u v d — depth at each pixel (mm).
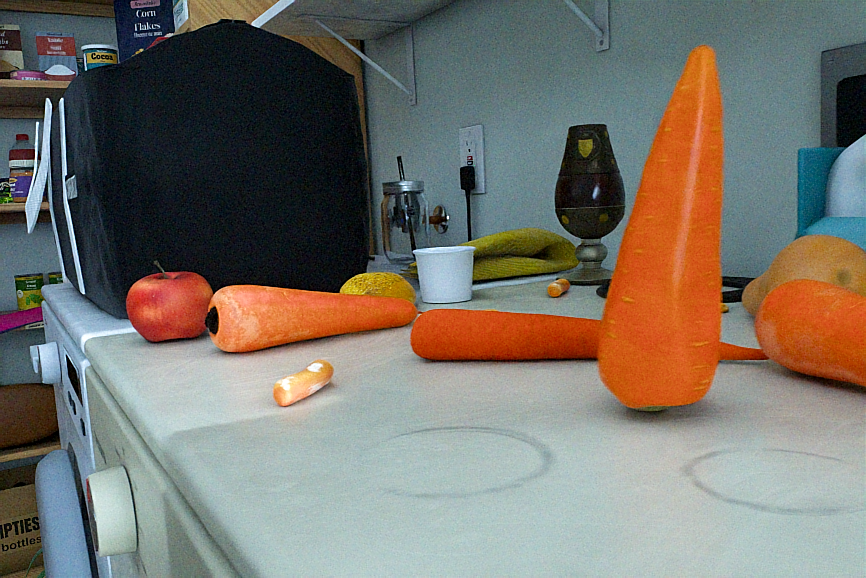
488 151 1265
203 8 1447
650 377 328
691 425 333
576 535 232
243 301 545
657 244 321
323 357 529
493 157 1255
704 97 314
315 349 560
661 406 349
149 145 744
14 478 2280
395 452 318
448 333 480
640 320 327
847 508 240
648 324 325
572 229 871
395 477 289
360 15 1360
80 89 773
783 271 502
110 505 454
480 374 451
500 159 1238
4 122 2327
